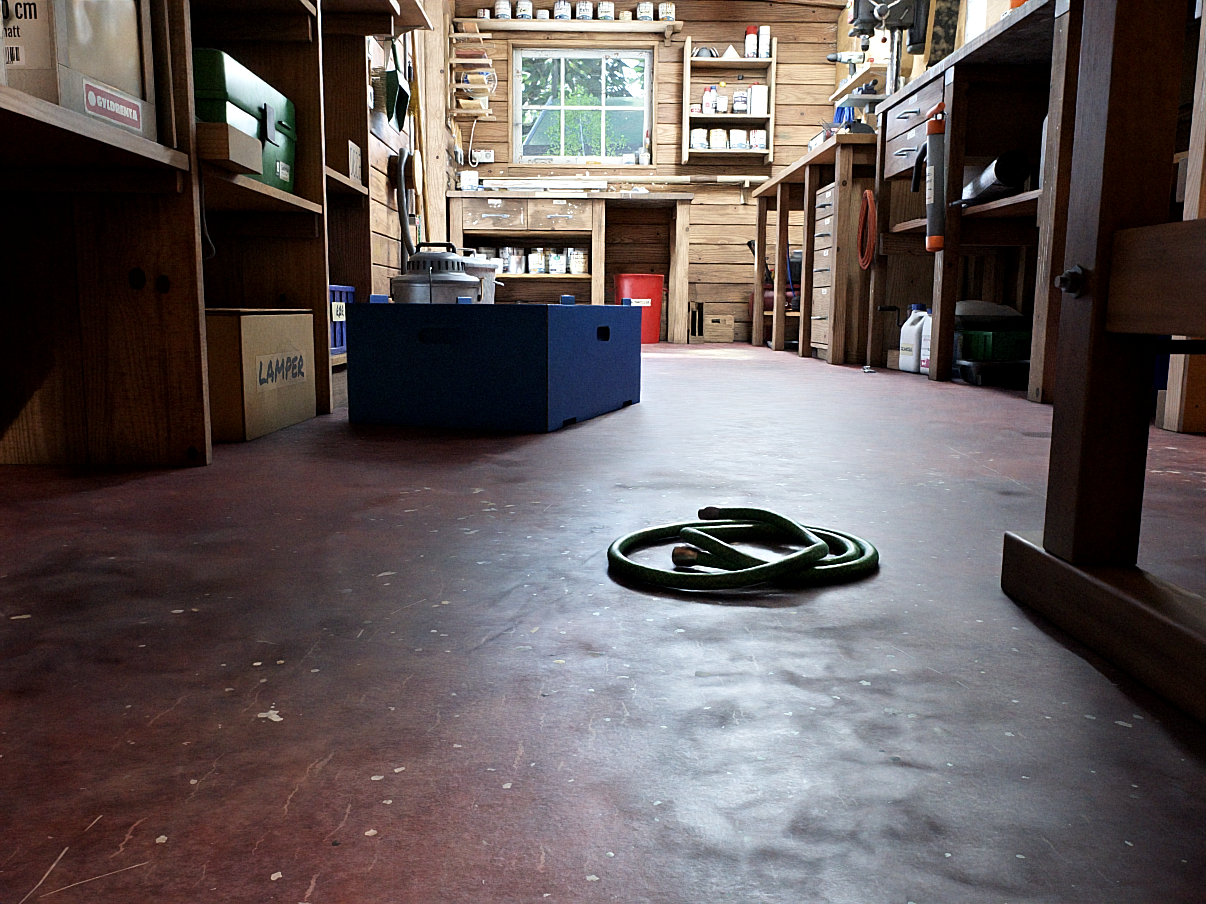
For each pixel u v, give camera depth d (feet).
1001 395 8.271
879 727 1.687
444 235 18.687
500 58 20.111
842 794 1.453
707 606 2.361
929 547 2.966
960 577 2.637
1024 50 8.894
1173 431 5.878
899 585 2.555
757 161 20.418
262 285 6.307
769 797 1.442
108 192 4.147
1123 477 2.133
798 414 6.653
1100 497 2.139
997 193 8.995
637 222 20.625
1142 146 2.032
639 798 1.436
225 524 3.193
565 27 19.765
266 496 3.663
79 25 3.368
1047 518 2.279
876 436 5.539
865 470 4.370
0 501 3.529
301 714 1.717
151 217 4.181
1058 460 2.228
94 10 3.462
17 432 4.308
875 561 2.688
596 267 18.957
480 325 5.593
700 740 1.630
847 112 18.455
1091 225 2.089
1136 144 2.031
